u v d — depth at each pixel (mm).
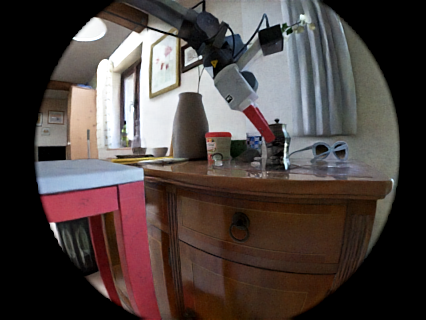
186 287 377
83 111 2233
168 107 1263
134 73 1943
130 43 1714
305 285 249
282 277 262
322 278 240
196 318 363
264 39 291
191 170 360
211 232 323
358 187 202
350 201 227
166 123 1285
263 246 275
